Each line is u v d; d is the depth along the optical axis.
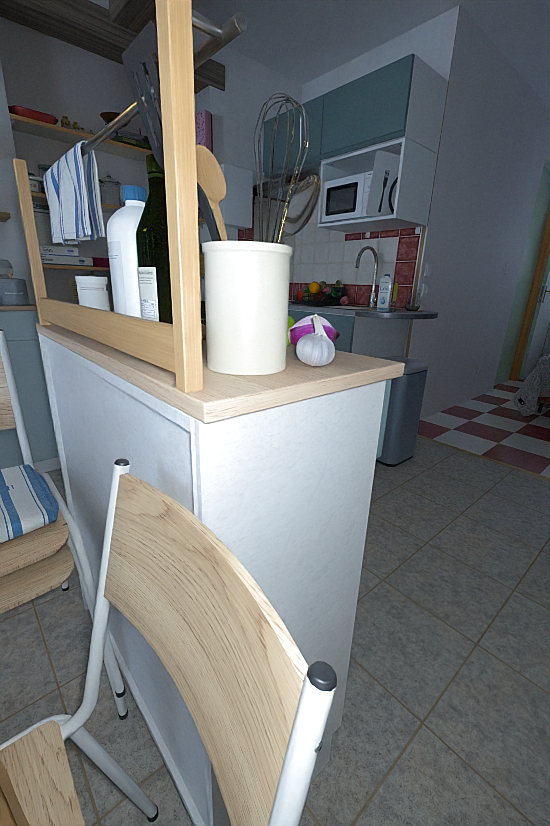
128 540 0.454
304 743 0.217
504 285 3.538
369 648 1.111
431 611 1.246
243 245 0.415
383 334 2.451
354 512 0.624
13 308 1.725
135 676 0.872
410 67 1.941
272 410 0.433
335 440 0.533
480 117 2.495
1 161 1.906
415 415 2.242
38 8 1.841
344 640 0.730
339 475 0.564
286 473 0.479
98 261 2.320
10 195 1.963
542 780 0.823
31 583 0.747
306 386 0.443
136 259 0.559
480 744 0.884
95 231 0.691
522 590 1.347
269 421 0.434
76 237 0.722
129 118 0.489
